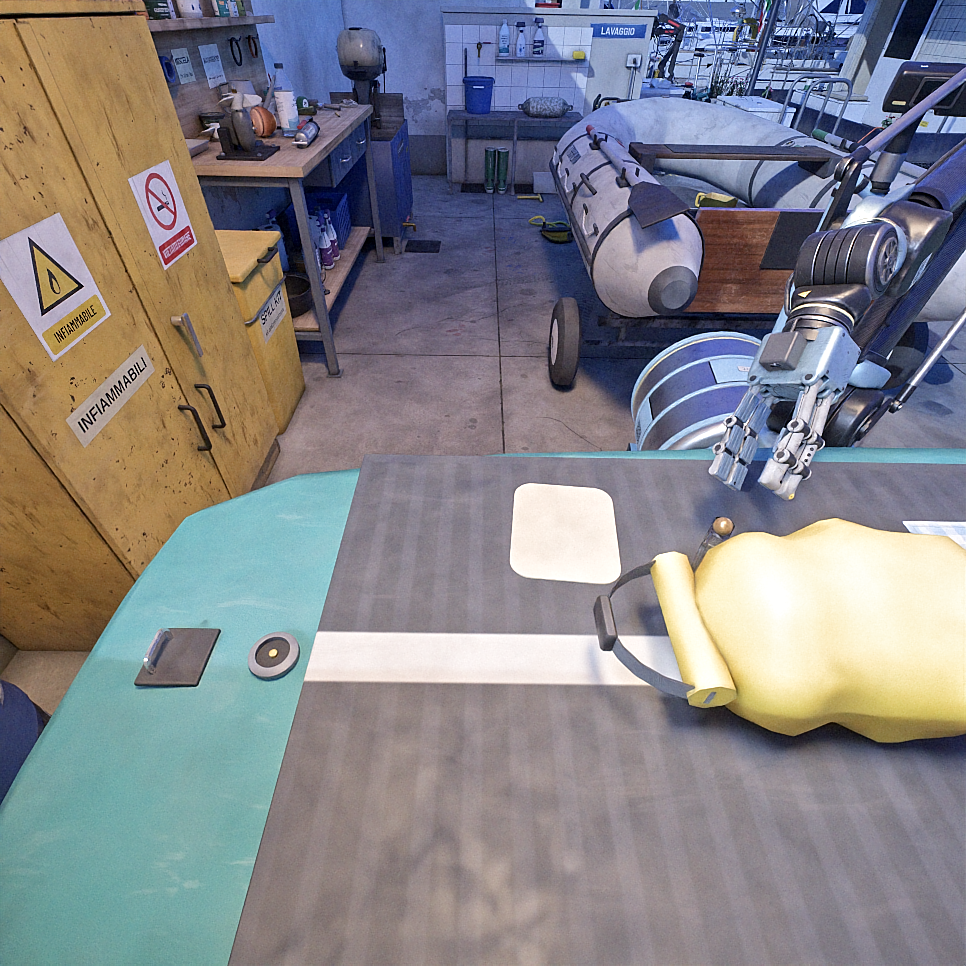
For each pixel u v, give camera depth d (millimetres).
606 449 2123
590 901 365
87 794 420
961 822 405
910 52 7608
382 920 356
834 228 625
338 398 2367
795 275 573
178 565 595
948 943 352
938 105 962
